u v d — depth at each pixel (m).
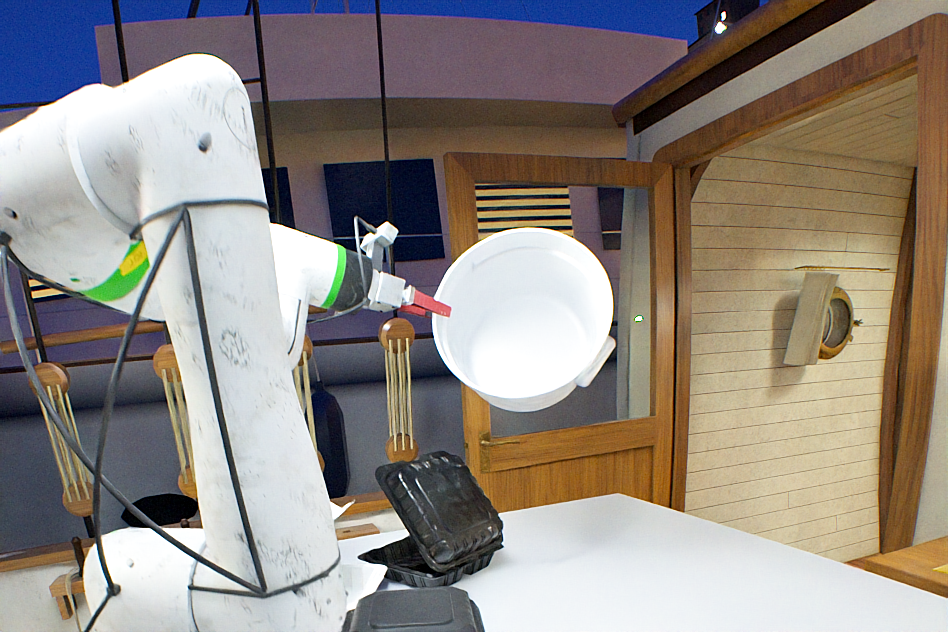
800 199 2.280
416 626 0.733
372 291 0.900
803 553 0.981
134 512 0.443
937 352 1.182
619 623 0.824
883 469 2.866
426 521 0.977
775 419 2.659
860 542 2.920
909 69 1.087
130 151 0.372
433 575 0.991
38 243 0.444
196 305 0.392
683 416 2.243
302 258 0.823
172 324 0.428
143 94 0.355
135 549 0.566
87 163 0.386
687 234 2.027
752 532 2.749
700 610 0.828
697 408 2.543
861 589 0.812
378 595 0.840
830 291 2.344
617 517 1.335
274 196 1.707
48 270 0.490
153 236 0.396
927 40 1.006
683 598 0.874
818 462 2.779
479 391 0.969
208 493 0.469
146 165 0.372
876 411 2.807
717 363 2.500
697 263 2.306
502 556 1.167
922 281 1.178
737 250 2.322
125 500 0.441
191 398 0.450
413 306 0.948
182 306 0.412
